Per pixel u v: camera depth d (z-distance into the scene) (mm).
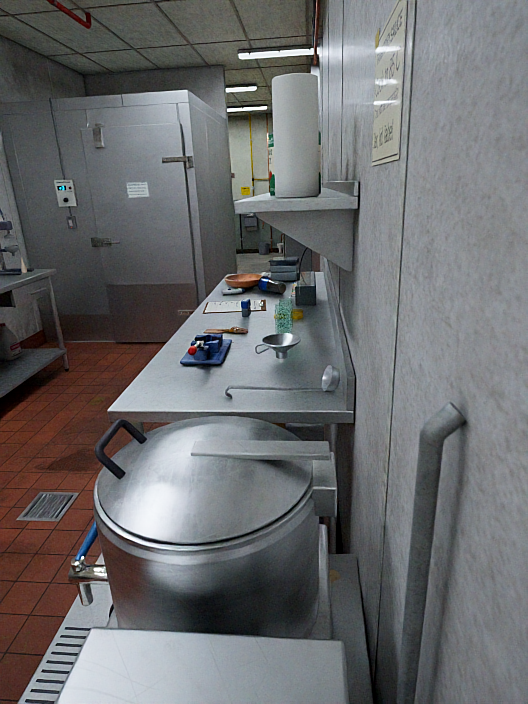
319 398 1326
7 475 2621
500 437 295
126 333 4755
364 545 1058
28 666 1549
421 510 391
